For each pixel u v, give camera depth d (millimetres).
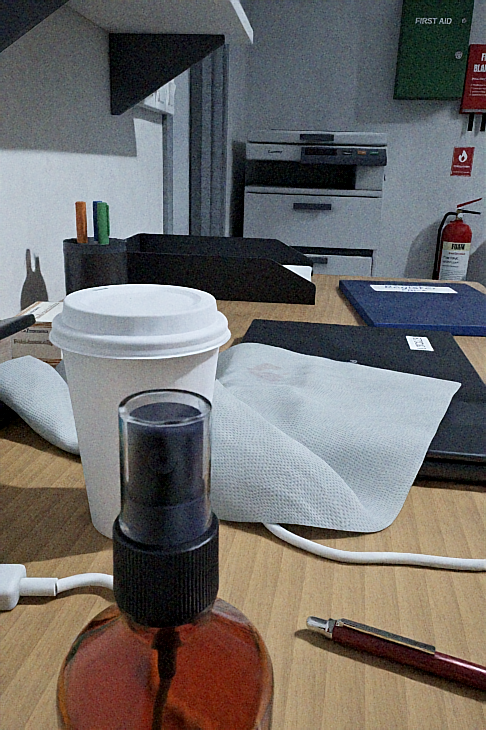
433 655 248
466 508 375
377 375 532
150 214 1392
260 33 3021
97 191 1042
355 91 3049
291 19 2987
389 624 277
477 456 393
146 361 287
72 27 896
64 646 259
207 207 2434
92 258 760
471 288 1003
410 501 381
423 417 445
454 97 2889
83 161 971
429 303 880
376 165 2472
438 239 3110
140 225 1317
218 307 877
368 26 2958
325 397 478
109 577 291
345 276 1160
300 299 911
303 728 225
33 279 821
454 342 648
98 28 1000
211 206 2443
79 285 772
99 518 332
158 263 916
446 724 228
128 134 1193
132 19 937
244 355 566
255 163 3206
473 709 235
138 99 1070
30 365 485
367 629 258
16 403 449
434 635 272
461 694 242
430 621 280
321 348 611
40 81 805
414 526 354
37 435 455
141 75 1057
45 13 585
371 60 3000
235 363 540
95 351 282
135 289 343
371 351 607
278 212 2654
